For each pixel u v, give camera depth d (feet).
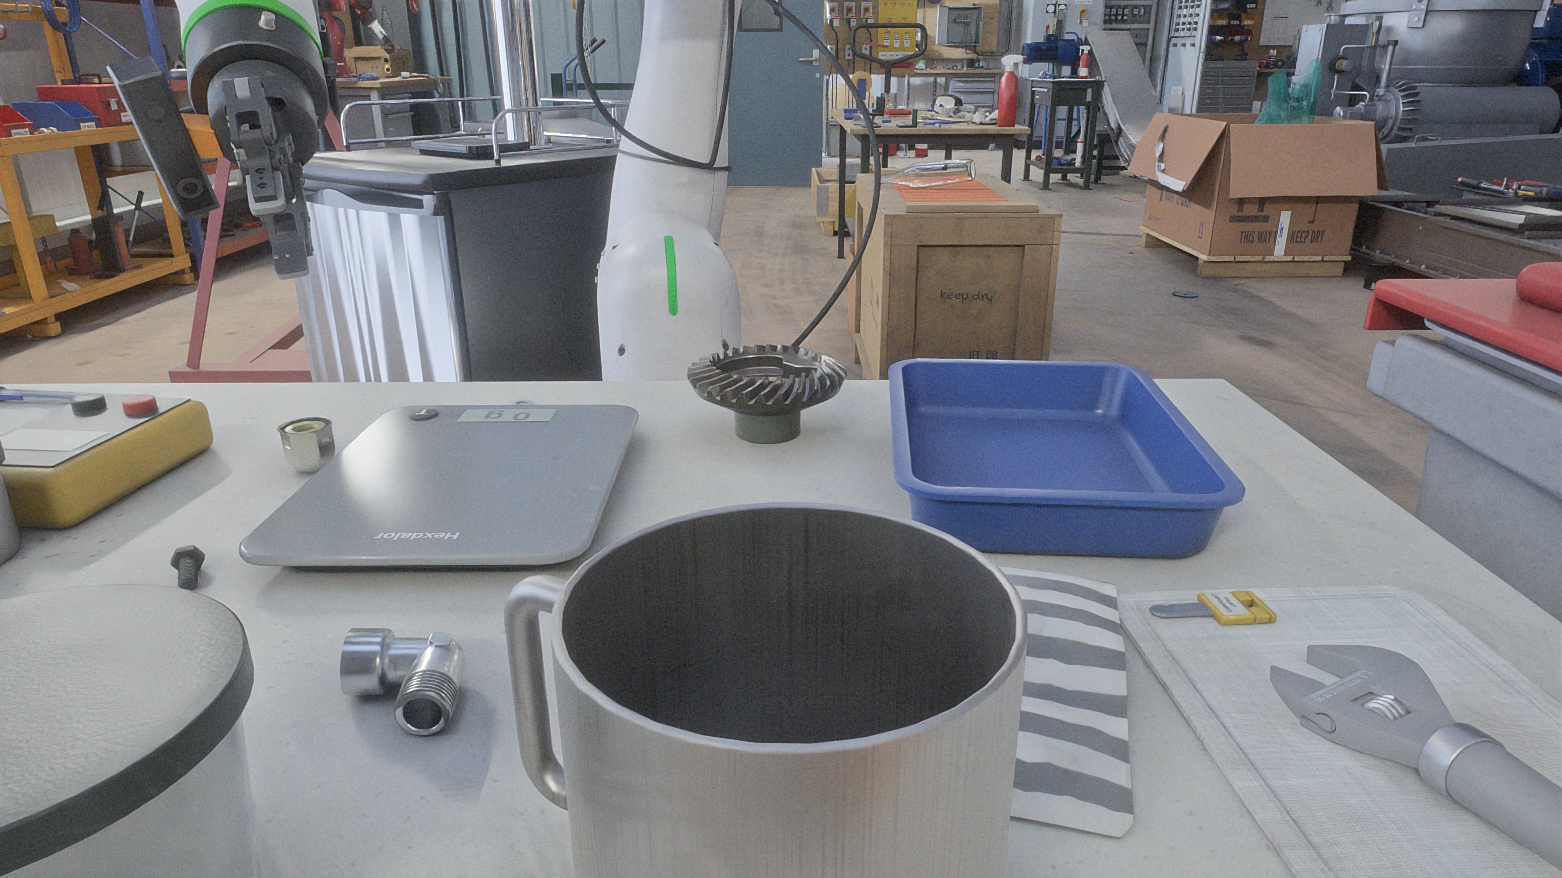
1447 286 2.130
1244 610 1.442
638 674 0.928
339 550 1.552
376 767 1.166
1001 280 8.647
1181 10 36.730
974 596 0.859
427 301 5.413
